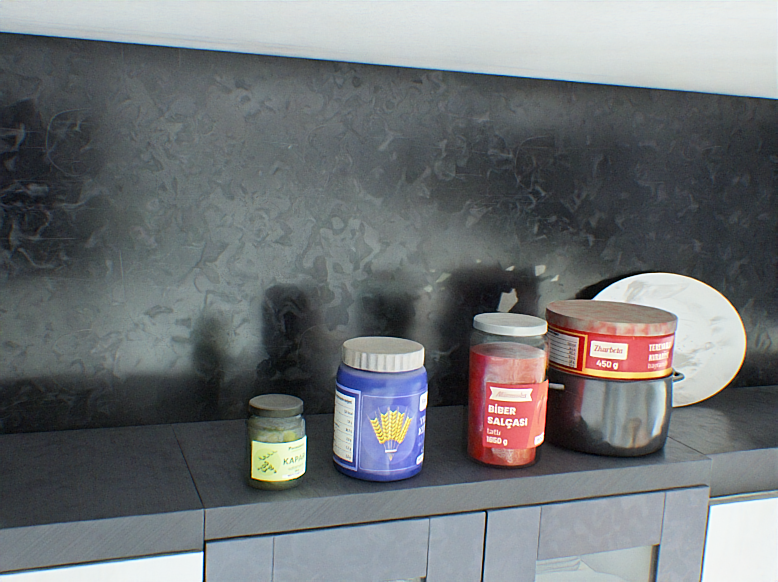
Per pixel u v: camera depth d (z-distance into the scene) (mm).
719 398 1605
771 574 1350
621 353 1231
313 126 1311
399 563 1112
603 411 1241
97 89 1196
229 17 908
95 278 1237
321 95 1307
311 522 1063
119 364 1269
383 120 1348
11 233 1189
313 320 1363
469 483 1134
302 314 1355
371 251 1377
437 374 1456
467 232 1431
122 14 925
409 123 1363
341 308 1376
